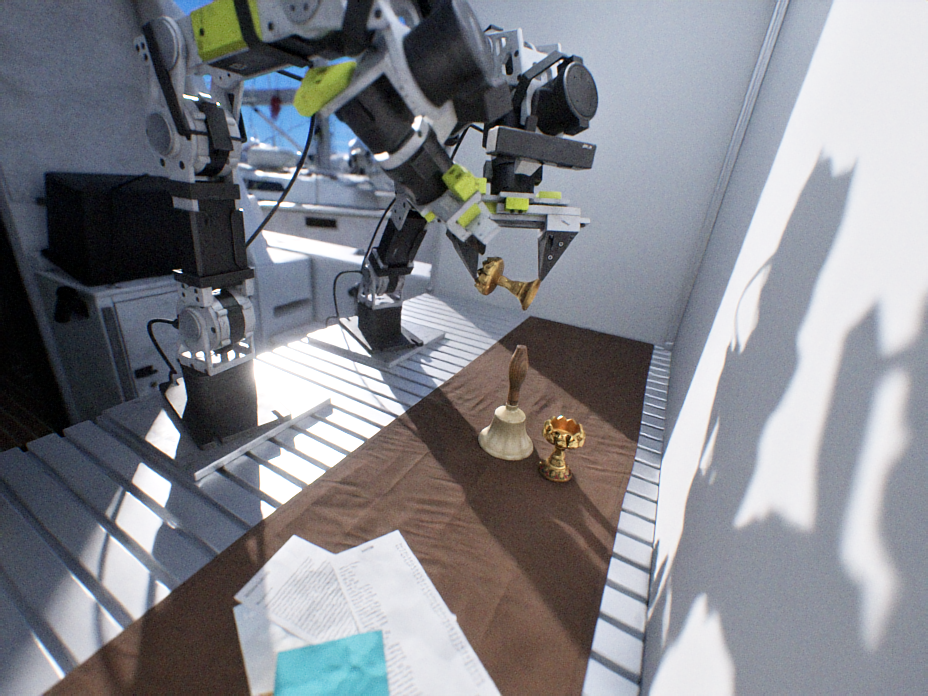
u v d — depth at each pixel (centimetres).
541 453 59.0
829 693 11.3
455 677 31.7
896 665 9.5
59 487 46.8
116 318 141.4
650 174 96.4
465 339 98.9
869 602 10.9
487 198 50.5
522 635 35.0
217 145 45.0
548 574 40.7
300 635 33.6
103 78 159.1
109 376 149.9
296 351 86.9
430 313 115.7
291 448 56.5
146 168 179.6
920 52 17.5
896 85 18.9
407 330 95.4
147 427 56.1
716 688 18.6
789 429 19.2
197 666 31.2
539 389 77.2
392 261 81.3
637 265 103.8
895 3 22.2
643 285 104.5
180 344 56.2
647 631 35.6
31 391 209.8
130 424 56.4
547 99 44.9
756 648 16.1
